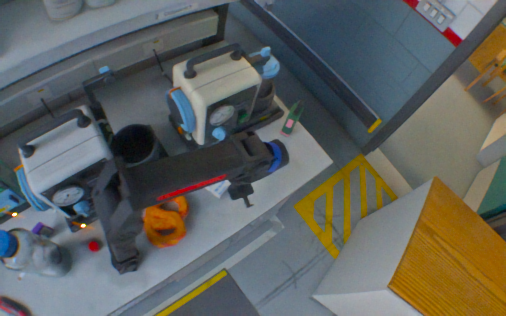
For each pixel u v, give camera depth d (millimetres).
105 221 364
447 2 1131
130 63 919
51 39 471
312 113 2248
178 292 1437
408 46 1444
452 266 985
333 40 1876
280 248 1680
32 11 502
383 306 1022
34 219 662
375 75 1741
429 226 1055
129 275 663
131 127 747
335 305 1414
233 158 451
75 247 660
